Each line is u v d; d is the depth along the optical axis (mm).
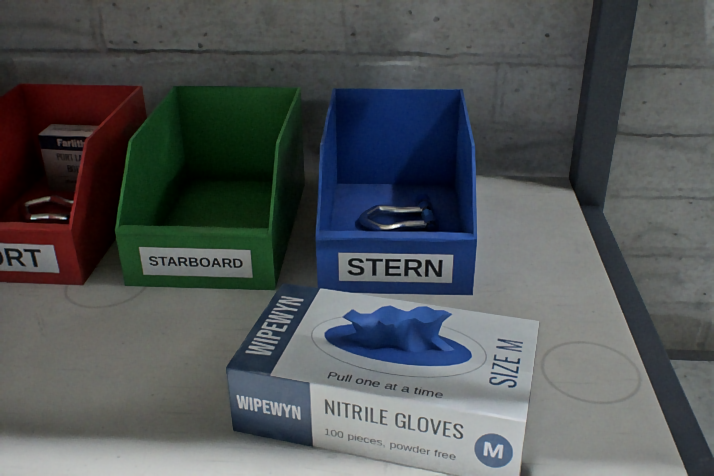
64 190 949
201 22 950
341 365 565
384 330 575
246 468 562
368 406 544
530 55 944
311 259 814
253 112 926
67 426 601
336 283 754
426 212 868
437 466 554
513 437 522
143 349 684
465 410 523
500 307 735
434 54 951
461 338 592
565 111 976
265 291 762
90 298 754
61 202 902
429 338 575
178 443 584
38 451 578
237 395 575
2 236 753
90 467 564
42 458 572
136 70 986
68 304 746
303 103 993
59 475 558
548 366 659
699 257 1066
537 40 935
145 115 935
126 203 763
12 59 989
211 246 744
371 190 946
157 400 626
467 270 740
